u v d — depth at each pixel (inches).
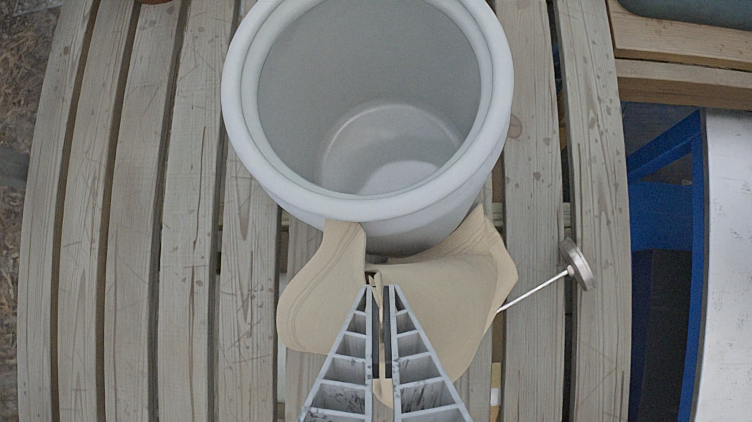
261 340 16.29
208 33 18.25
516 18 17.27
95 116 18.18
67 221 17.61
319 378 4.87
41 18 56.42
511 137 16.62
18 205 52.50
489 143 8.02
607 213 15.98
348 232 8.62
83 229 17.49
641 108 46.52
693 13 15.85
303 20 10.49
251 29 8.72
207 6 18.46
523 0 17.36
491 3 39.24
